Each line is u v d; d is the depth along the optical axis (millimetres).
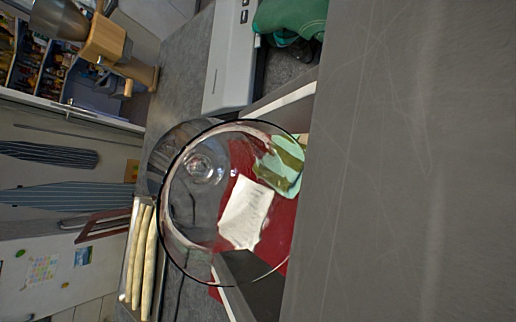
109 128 2072
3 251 1142
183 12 2231
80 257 1437
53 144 1754
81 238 1241
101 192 1964
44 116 1704
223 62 411
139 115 3178
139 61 727
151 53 2250
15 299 1180
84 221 1712
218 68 423
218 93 405
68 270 1382
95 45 540
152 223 571
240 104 372
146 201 674
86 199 1872
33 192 1610
